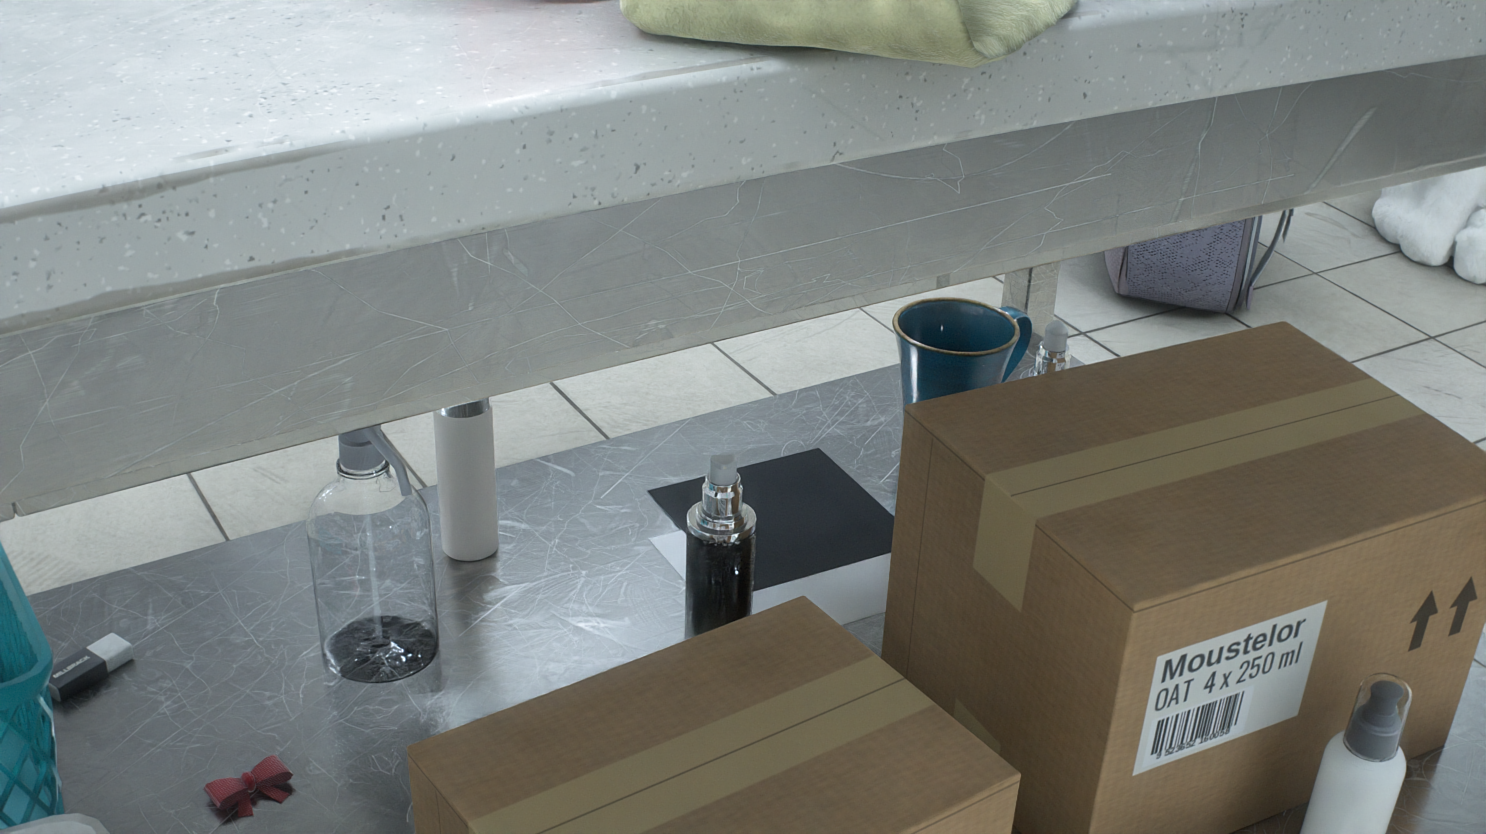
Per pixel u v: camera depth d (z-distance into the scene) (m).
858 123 0.453
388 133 0.385
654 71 0.419
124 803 1.003
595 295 0.481
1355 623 0.974
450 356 0.466
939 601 1.043
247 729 1.066
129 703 1.080
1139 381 1.067
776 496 1.314
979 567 0.993
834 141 0.451
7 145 0.370
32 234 0.352
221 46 0.428
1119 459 0.987
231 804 1.006
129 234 0.363
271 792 1.017
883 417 1.423
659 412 1.900
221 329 0.426
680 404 1.917
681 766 0.845
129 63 0.416
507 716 0.871
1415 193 2.356
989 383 1.325
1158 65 0.499
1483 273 2.278
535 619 1.175
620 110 0.413
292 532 1.249
